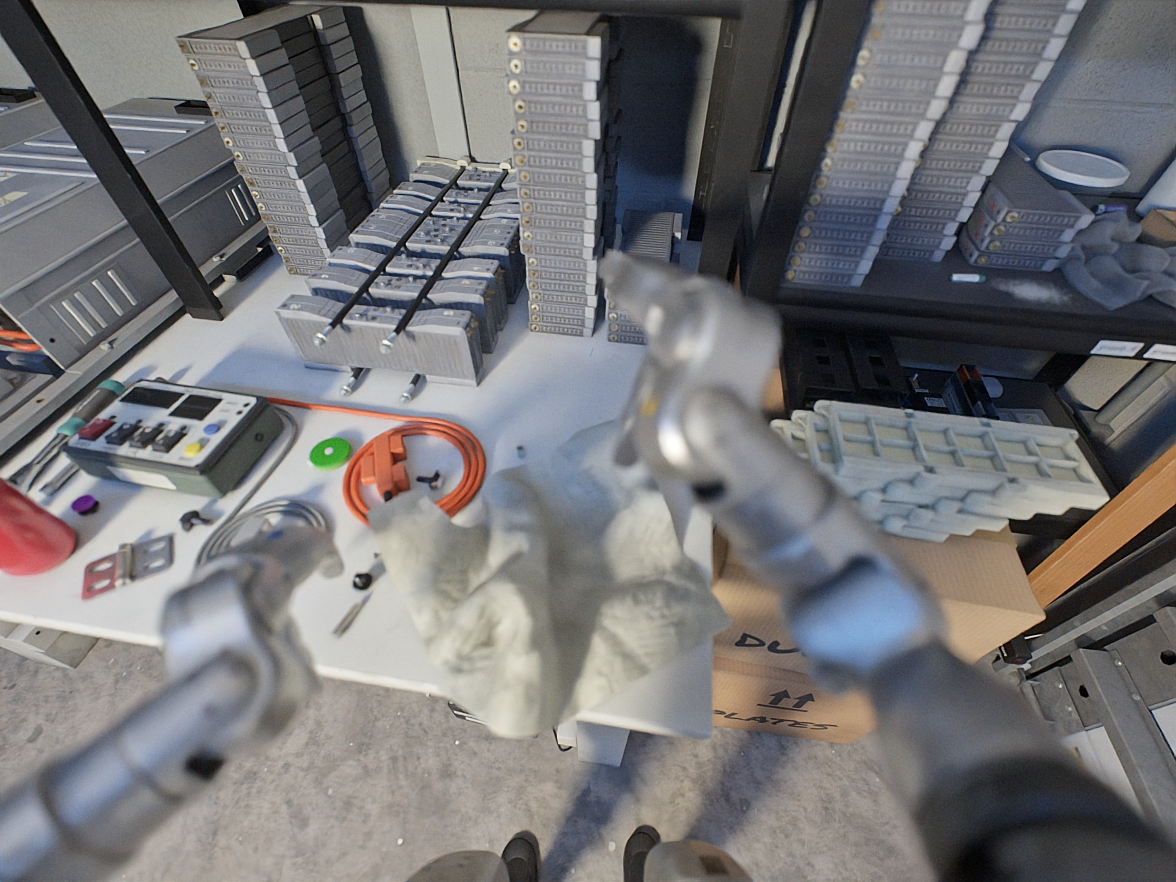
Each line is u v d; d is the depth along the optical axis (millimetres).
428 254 839
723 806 1032
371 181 995
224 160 924
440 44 913
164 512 595
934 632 240
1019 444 633
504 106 983
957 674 201
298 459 651
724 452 240
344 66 875
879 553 249
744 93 506
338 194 929
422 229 861
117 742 242
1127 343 642
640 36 872
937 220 674
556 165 636
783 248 614
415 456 656
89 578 536
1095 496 561
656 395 262
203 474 567
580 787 1051
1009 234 673
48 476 628
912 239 699
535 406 720
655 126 969
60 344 701
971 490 594
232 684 260
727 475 243
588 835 999
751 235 763
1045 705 1102
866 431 645
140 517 590
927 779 176
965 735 176
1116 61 805
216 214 920
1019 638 1095
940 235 689
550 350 804
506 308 844
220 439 592
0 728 1111
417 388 742
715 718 1079
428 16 885
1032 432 626
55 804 226
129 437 592
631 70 910
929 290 668
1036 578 941
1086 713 1010
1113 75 817
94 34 997
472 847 984
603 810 1026
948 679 200
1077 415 1137
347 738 1106
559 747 1050
